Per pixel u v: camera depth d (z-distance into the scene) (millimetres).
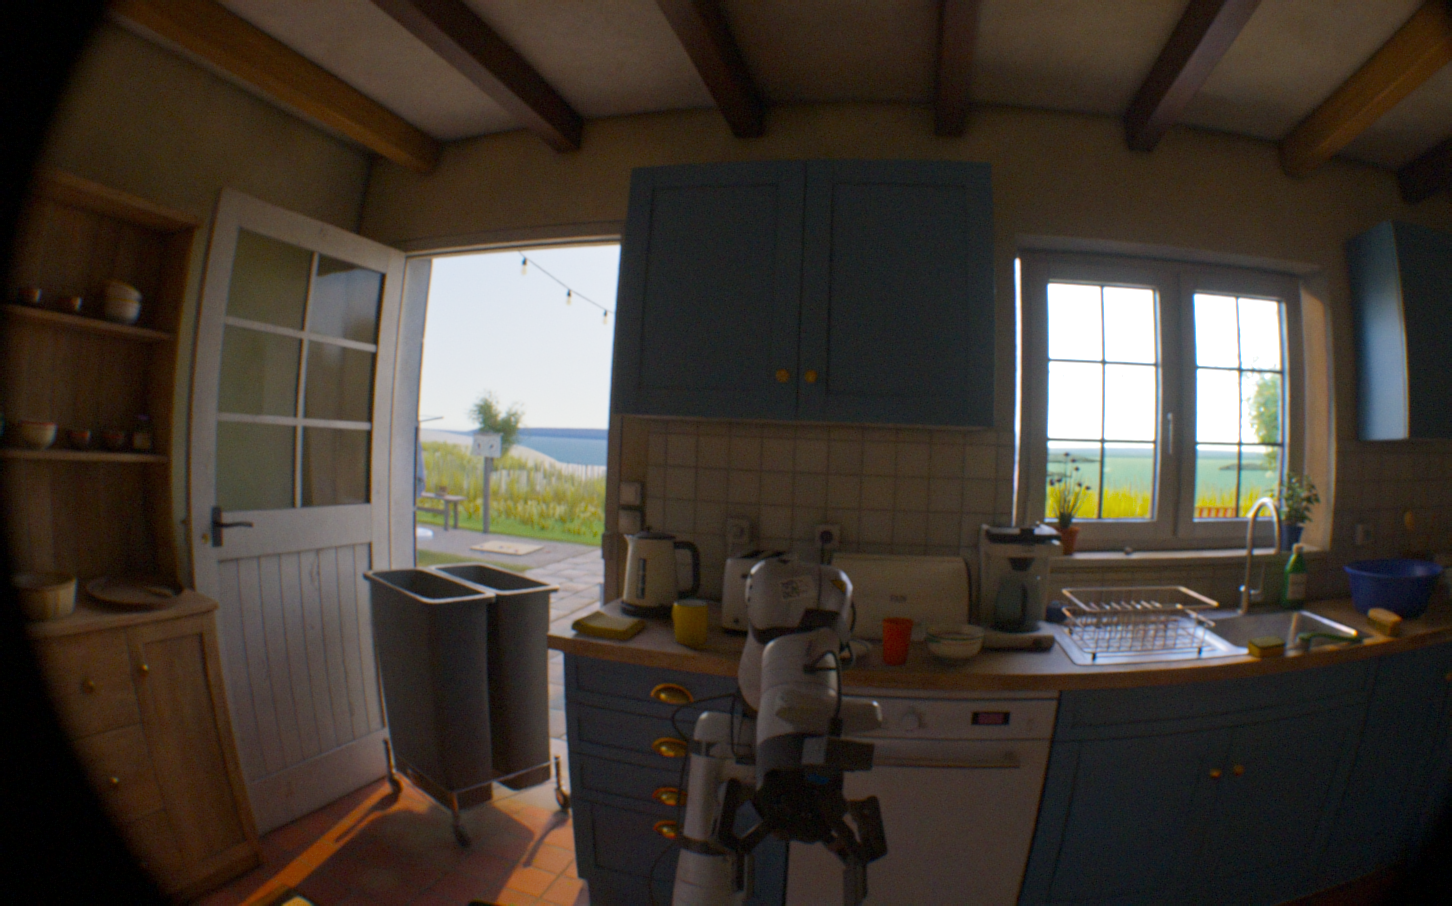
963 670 1477
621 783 1619
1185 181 1997
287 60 1563
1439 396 1491
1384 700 1258
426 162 2398
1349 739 1273
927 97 2126
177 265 1482
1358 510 1811
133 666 1069
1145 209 2020
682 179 1932
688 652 1578
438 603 1908
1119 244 2058
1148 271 2144
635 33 1790
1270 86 1597
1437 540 1717
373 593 2120
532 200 2379
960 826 1452
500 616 2157
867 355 1826
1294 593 1756
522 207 2384
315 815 1764
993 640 1633
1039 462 2180
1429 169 1581
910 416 1792
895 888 1466
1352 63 1305
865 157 2184
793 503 2155
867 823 531
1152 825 1380
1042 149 2088
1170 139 2011
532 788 2203
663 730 1600
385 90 1975
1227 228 1964
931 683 1464
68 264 1116
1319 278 1941
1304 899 1272
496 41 1728
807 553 2139
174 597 1278
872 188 1848
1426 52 958
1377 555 1781
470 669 2015
